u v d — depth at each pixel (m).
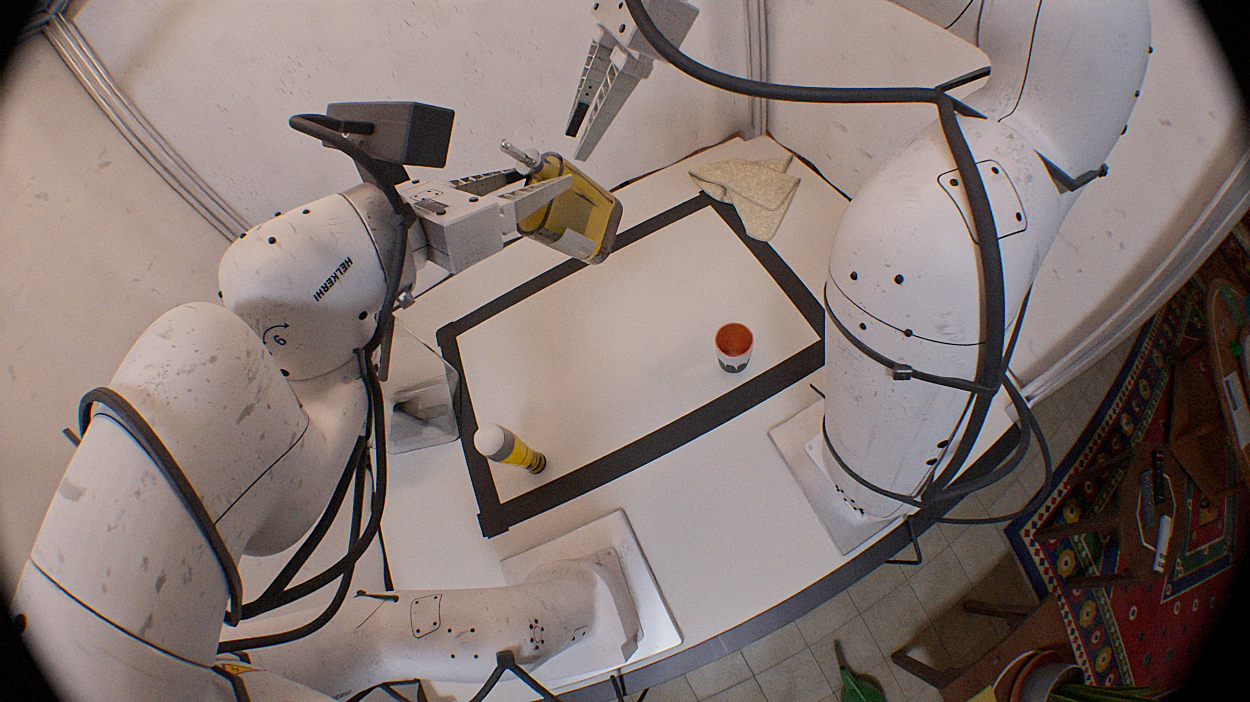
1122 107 0.058
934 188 0.101
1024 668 0.443
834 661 0.949
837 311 0.152
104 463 0.055
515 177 0.326
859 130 0.581
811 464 0.488
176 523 0.069
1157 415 0.797
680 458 0.553
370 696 0.359
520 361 0.697
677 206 0.791
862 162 0.620
